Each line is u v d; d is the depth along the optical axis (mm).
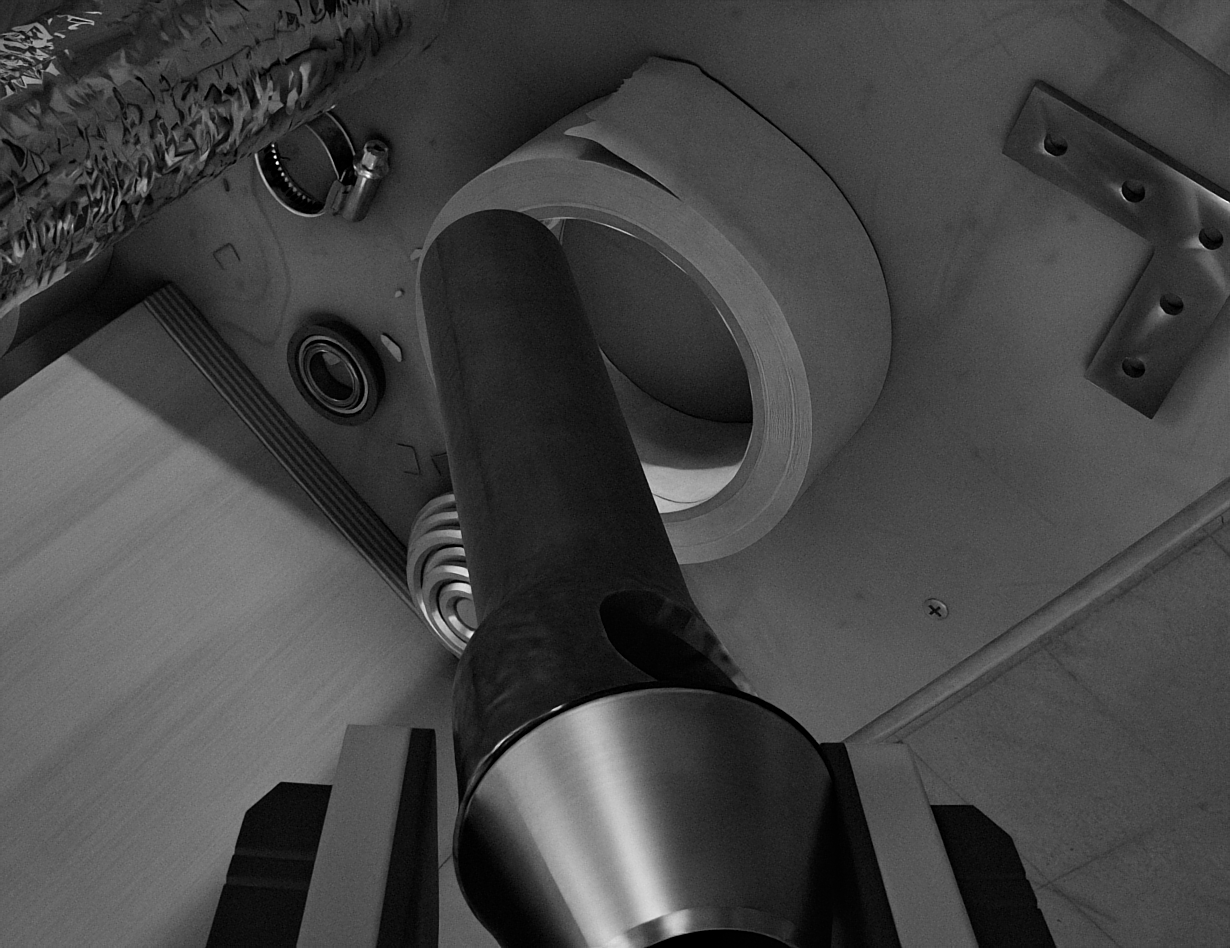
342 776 130
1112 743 1585
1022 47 412
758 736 130
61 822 462
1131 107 408
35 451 513
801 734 134
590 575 150
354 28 435
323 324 543
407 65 491
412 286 529
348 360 543
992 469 471
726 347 489
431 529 537
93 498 519
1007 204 433
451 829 543
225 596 533
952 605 498
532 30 468
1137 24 398
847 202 450
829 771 137
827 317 432
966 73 422
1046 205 429
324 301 548
